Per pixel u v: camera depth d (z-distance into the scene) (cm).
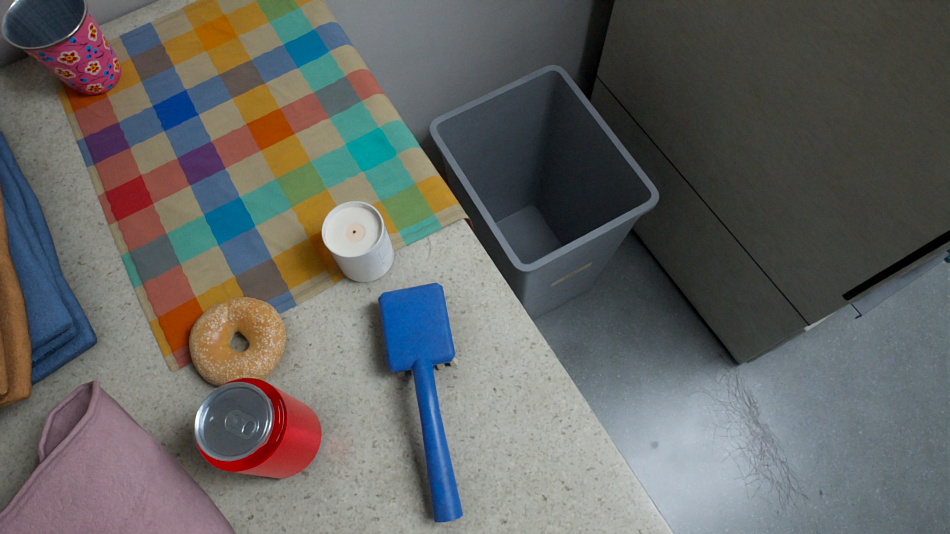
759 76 91.8
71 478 42.4
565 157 132.0
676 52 106.1
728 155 107.7
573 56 134.6
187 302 57.8
